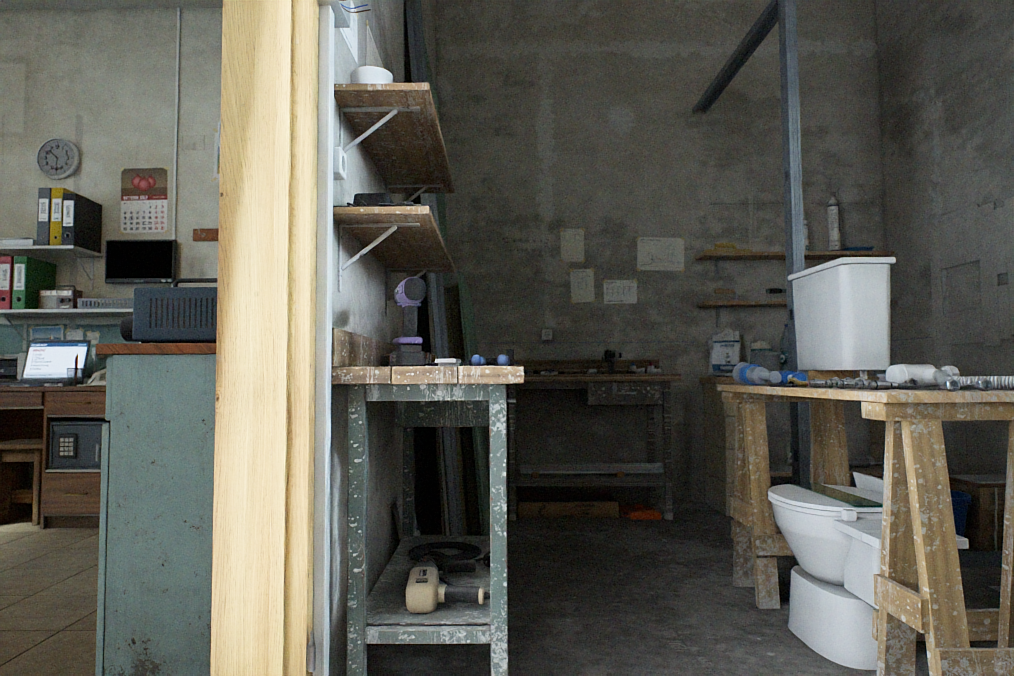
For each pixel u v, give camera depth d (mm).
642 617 2159
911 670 1508
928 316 3752
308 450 1387
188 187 4218
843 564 1865
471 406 1964
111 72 4264
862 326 2066
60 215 3941
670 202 4191
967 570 2650
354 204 1635
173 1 4207
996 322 3222
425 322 3579
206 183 4219
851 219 4177
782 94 2880
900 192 4008
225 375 1396
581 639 1983
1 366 3900
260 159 1421
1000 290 3195
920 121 3813
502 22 4264
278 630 1353
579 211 4192
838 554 1857
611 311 4155
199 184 4219
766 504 2297
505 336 4151
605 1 4267
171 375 1577
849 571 1836
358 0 1906
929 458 1399
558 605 2276
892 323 4097
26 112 4253
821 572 1925
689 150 4209
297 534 1376
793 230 2790
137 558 1553
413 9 2858
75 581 2570
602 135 4218
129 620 1546
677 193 4194
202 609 1546
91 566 2771
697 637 1993
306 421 1389
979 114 3344
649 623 2107
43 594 2418
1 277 3898
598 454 4106
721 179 4197
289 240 1408
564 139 4218
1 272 3900
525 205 4196
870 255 4012
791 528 1956
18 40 4280
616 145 4214
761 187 4192
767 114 4218
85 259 4197
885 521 1501
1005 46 3170
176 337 1627
